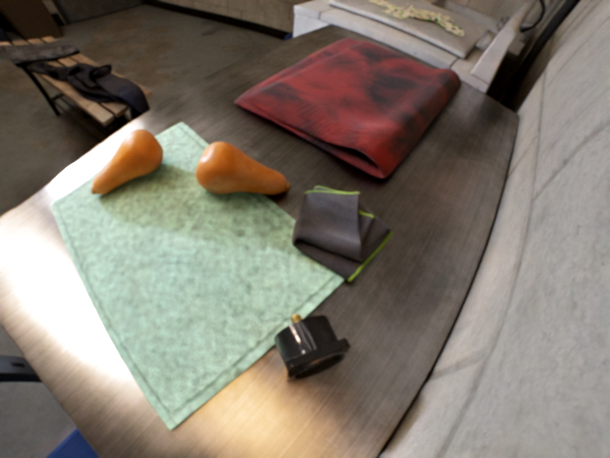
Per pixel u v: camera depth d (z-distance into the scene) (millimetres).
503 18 924
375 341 333
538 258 222
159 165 434
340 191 428
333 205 402
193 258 360
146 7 3180
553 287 173
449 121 581
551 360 132
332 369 312
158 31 2709
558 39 677
